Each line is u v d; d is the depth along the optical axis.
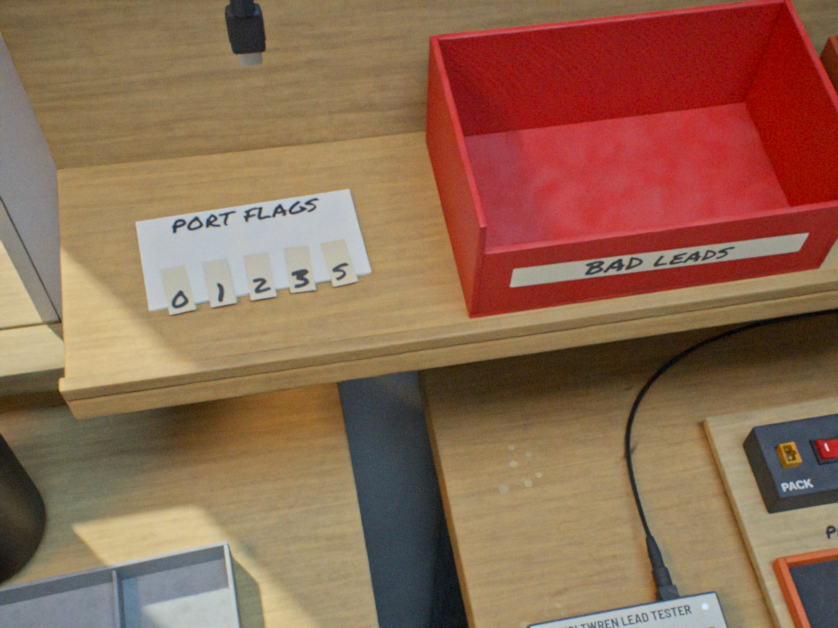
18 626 0.566
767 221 0.426
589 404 0.678
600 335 0.451
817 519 0.632
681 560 0.631
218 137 0.470
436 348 0.435
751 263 0.450
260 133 0.473
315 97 0.461
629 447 0.659
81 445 0.622
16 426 0.625
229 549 0.579
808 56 0.445
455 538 0.632
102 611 0.572
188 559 0.579
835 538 0.627
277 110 0.463
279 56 0.439
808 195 0.460
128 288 0.439
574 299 0.445
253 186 0.469
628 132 0.494
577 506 0.643
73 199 0.459
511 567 0.622
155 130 0.460
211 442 0.627
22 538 0.562
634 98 0.488
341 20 0.430
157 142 0.466
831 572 0.615
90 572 0.563
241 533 0.601
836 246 0.472
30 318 0.581
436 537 0.963
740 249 0.438
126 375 0.410
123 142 0.462
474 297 0.429
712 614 0.584
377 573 1.009
